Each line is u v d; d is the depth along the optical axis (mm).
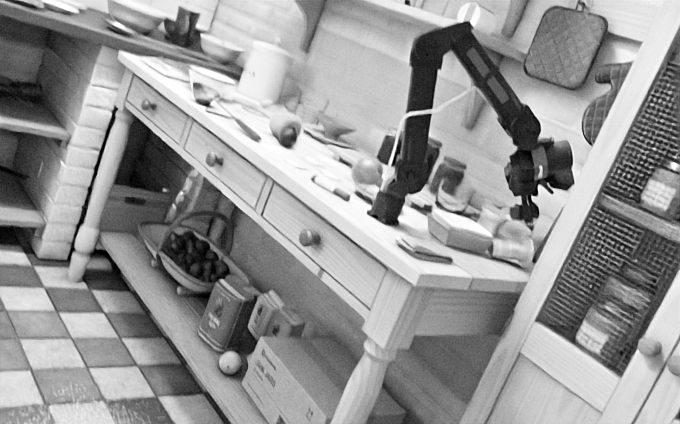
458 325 1382
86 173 2418
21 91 2493
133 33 2342
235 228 2711
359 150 2182
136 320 2311
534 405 1292
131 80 2195
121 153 2284
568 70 1654
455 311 1354
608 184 1323
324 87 2415
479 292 1378
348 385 1303
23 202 2517
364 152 2182
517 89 1816
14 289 2204
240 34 2876
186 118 1899
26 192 2624
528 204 1453
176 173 2882
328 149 1979
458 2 2008
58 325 2105
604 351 1210
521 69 1815
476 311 1401
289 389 1658
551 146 1358
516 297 1473
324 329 2254
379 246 1247
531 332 1310
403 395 1967
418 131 1352
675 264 1447
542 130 1744
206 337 1948
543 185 1414
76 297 2303
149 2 2857
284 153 1684
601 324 1221
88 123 2349
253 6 2825
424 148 1360
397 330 1242
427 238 1417
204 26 3047
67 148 2367
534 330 1306
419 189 1376
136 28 2506
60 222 2437
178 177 2865
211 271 2217
